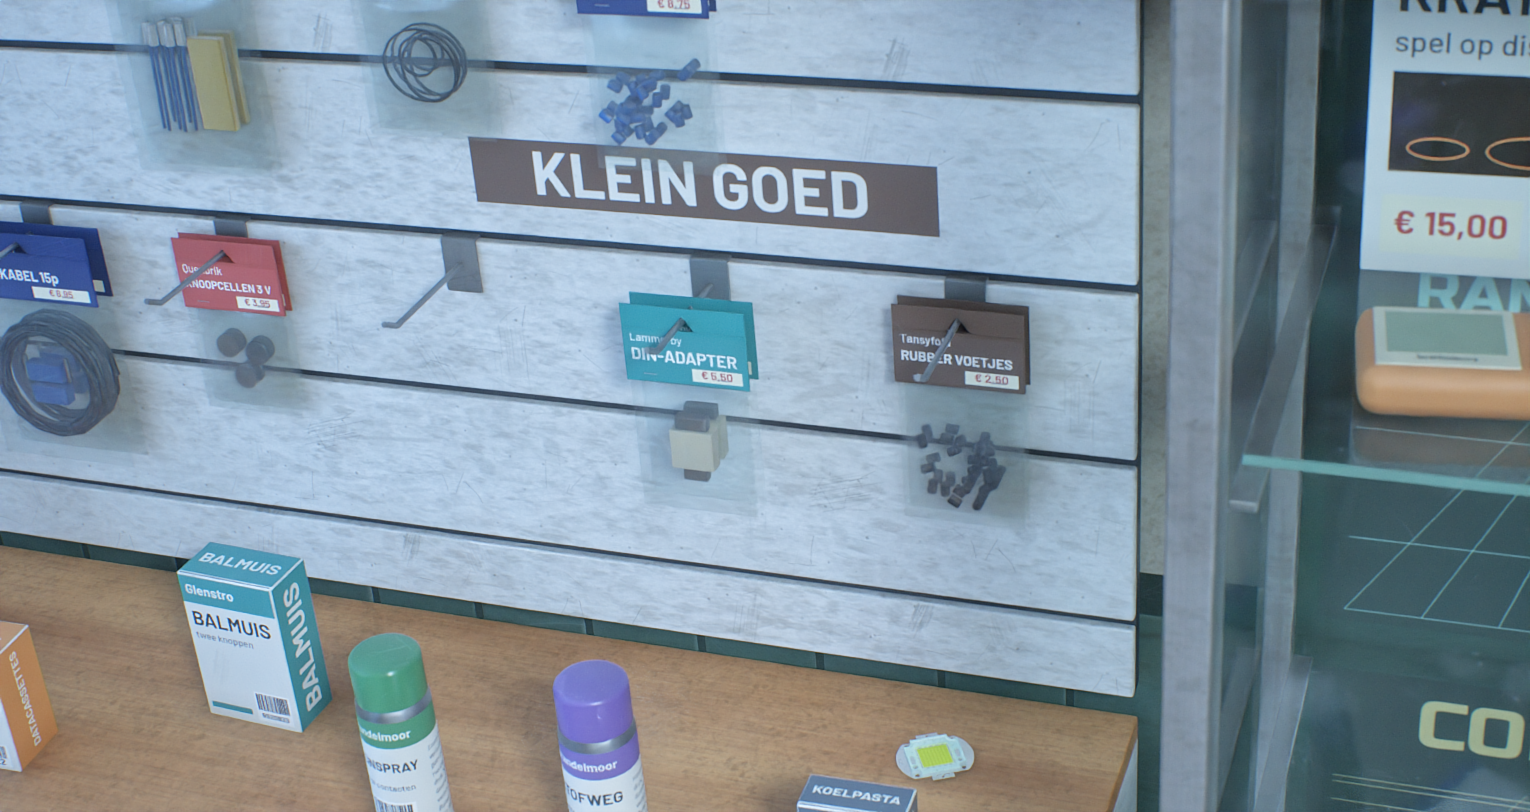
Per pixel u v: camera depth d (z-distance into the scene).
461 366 1.624
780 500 1.583
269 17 1.533
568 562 1.681
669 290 1.528
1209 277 0.966
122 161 1.642
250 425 1.727
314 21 1.521
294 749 1.634
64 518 1.854
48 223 1.695
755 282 1.500
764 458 1.570
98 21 1.586
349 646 1.748
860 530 1.571
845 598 1.605
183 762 1.630
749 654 1.710
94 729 1.675
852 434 1.544
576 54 1.462
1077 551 1.516
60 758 1.646
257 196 1.614
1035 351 1.451
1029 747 1.569
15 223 1.694
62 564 1.892
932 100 1.389
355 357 1.656
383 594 1.817
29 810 1.592
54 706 1.706
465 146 1.528
